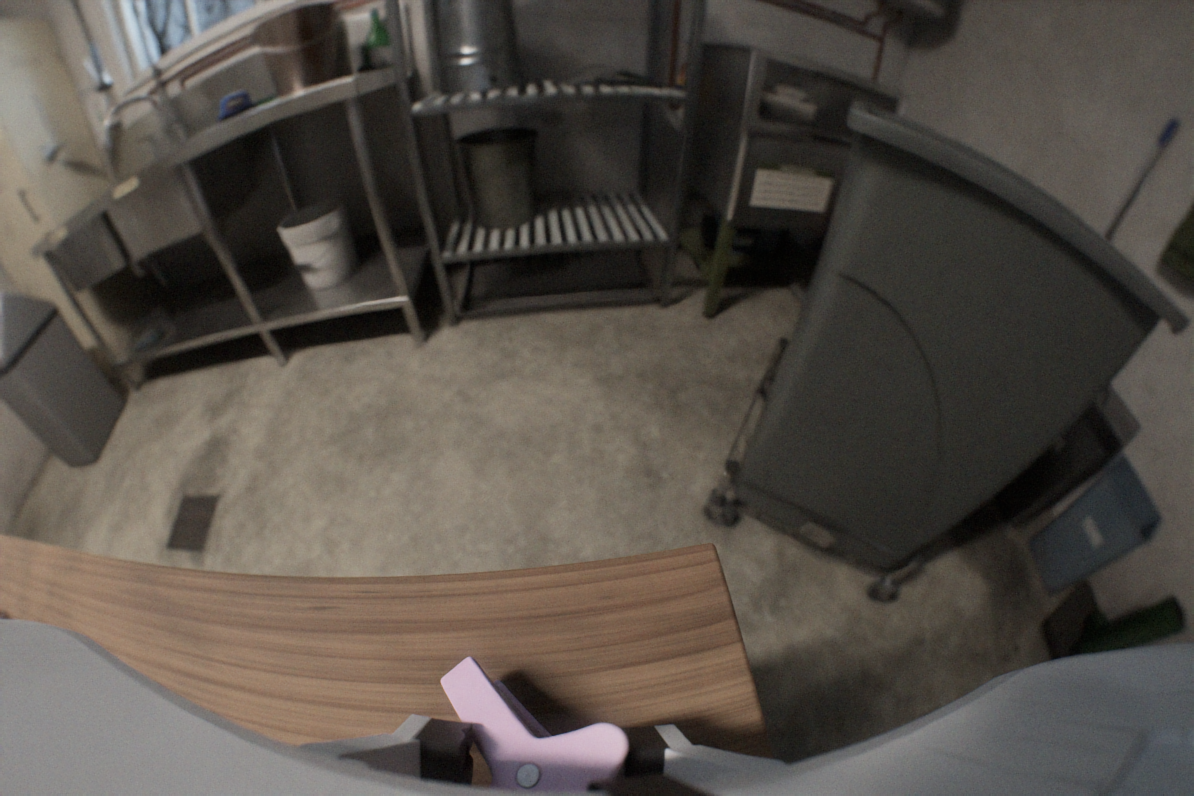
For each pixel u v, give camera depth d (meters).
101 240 0.710
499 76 0.940
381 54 0.971
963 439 0.441
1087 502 0.590
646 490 1.012
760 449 0.723
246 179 1.049
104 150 0.778
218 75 0.845
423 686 0.105
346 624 0.115
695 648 0.115
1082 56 0.367
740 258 1.521
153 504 0.887
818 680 0.687
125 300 1.164
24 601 0.073
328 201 1.240
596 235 1.799
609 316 1.490
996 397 0.375
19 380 0.547
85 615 0.086
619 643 0.116
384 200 1.498
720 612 0.122
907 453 0.523
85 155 0.696
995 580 0.769
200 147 0.661
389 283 1.285
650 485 1.022
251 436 1.096
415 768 0.057
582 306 1.497
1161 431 0.435
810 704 0.655
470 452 1.082
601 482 1.027
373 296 1.233
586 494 1.004
